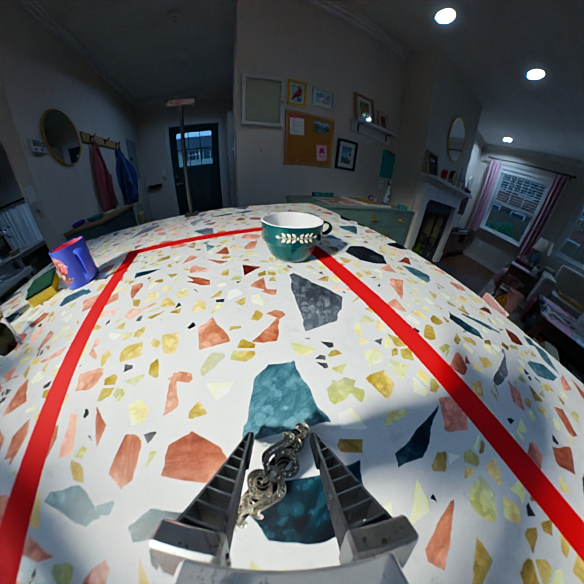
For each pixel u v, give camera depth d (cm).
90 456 7.1
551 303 86.0
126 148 158.5
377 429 11.9
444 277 34.1
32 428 6.2
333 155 132.0
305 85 85.4
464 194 151.1
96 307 22.1
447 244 235.7
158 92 147.4
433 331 20.9
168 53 79.8
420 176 135.1
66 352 14.3
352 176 150.8
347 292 27.9
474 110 97.7
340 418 13.1
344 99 100.2
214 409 13.4
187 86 153.6
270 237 30.4
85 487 5.1
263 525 6.3
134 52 62.9
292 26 53.0
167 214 297.9
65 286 26.5
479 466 6.8
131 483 6.8
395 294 27.9
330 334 21.1
